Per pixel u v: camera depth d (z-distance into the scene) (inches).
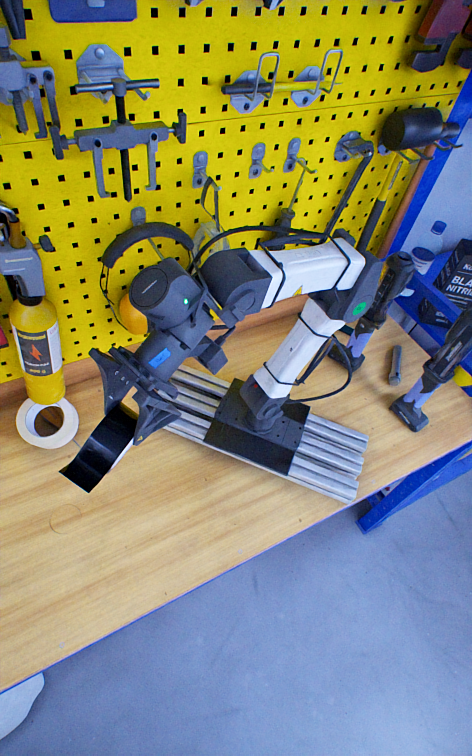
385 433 40.82
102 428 22.45
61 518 32.92
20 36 18.63
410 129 31.12
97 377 41.04
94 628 28.89
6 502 33.19
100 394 39.95
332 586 66.09
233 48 23.90
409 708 57.91
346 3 24.89
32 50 19.87
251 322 46.31
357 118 31.48
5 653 27.56
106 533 32.63
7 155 22.65
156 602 30.22
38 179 24.29
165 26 21.59
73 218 27.04
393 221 41.43
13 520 32.45
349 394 43.15
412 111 31.30
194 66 23.63
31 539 31.79
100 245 29.44
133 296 19.04
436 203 51.29
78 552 31.61
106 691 55.46
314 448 37.16
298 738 54.75
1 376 34.31
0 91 20.40
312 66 26.75
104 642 58.59
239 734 54.35
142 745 52.72
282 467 35.48
